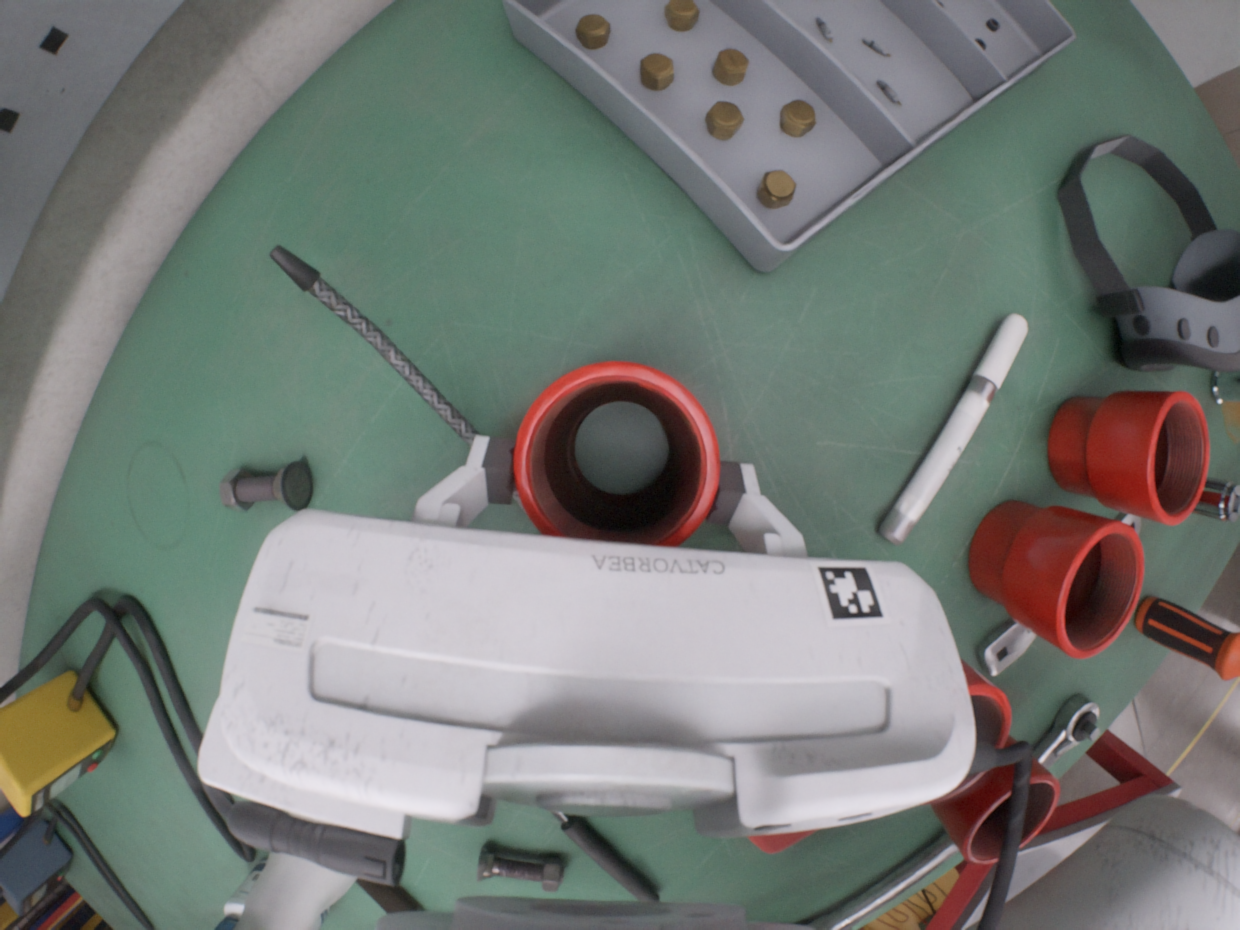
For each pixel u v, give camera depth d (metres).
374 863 0.081
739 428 0.237
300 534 0.120
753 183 0.214
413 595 0.114
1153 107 0.179
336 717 0.091
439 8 0.206
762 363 0.232
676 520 0.173
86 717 0.270
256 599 0.105
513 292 0.232
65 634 0.248
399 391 0.241
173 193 0.207
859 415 0.233
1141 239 0.202
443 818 0.089
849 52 0.198
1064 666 0.248
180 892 0.341
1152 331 0.174
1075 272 0.211
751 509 0.161
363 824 0.087
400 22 0.208
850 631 0.121
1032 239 0.211
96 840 0.349
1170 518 0.153
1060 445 0.217
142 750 0.300
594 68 0.177
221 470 0.253
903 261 0.220
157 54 0.127
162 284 0.237
